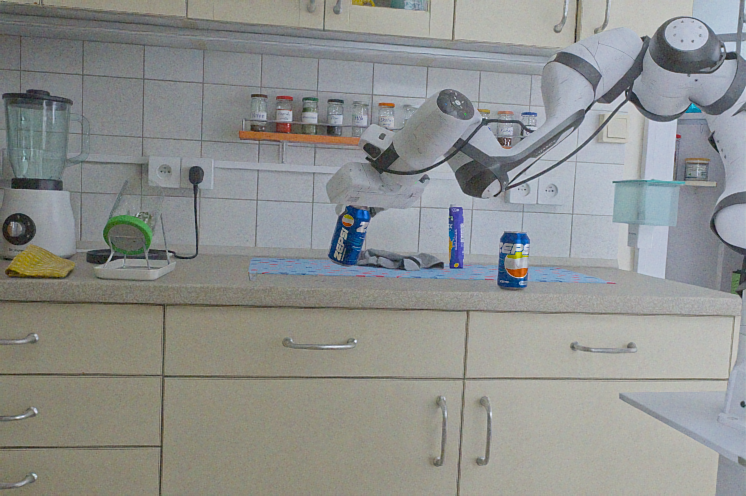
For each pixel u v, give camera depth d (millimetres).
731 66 1168
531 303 1401
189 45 1789
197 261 1704
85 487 1318
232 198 1875
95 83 1798
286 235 1905
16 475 1297
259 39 1613
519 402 1435
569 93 1210
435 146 1163
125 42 1789
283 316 1347
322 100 1889
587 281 1640
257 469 1364
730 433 1050
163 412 1328
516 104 1974
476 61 1724
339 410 1379
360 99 1904
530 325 1425
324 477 1386
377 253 1767
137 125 1822
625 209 2056
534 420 1444
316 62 1878
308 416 1371
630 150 2043
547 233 2018
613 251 2053
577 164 2014
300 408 1367
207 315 1325
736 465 1124
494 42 1609
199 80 1836
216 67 1840
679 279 3231
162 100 1827
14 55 1763
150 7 1489
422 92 1928
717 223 1077
